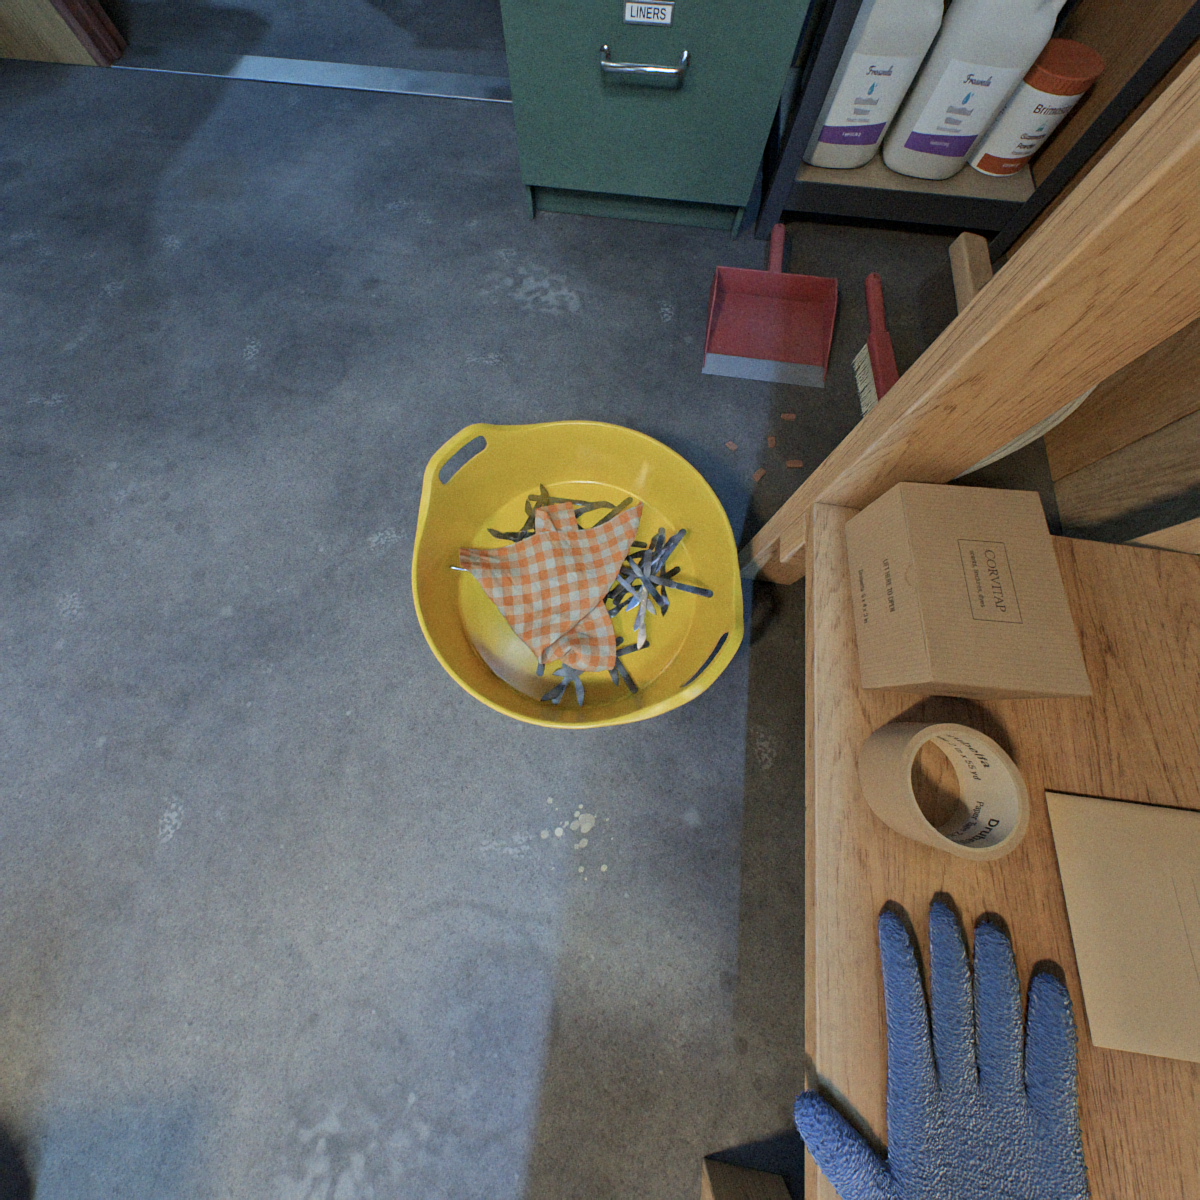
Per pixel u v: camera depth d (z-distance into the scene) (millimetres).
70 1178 448
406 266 860
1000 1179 262
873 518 368
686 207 859
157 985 498
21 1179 448
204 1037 483
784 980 496
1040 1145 266
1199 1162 272
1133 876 315
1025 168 788
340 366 782
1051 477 699
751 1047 477
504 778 565
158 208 919
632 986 495
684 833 543
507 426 575
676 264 856
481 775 566
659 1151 451
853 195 786
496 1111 462
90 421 747
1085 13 763
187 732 585
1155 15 646
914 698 362
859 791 340
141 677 609
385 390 764
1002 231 797
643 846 539
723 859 534
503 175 945
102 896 526
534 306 824
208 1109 464
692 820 548
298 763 572
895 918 303
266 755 575
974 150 777
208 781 566
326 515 687
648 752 573
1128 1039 286
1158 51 581
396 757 574
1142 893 311
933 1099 273
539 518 653
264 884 529
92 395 765
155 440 734
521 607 620
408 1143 454
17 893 528
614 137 737
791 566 577
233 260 869
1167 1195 267
